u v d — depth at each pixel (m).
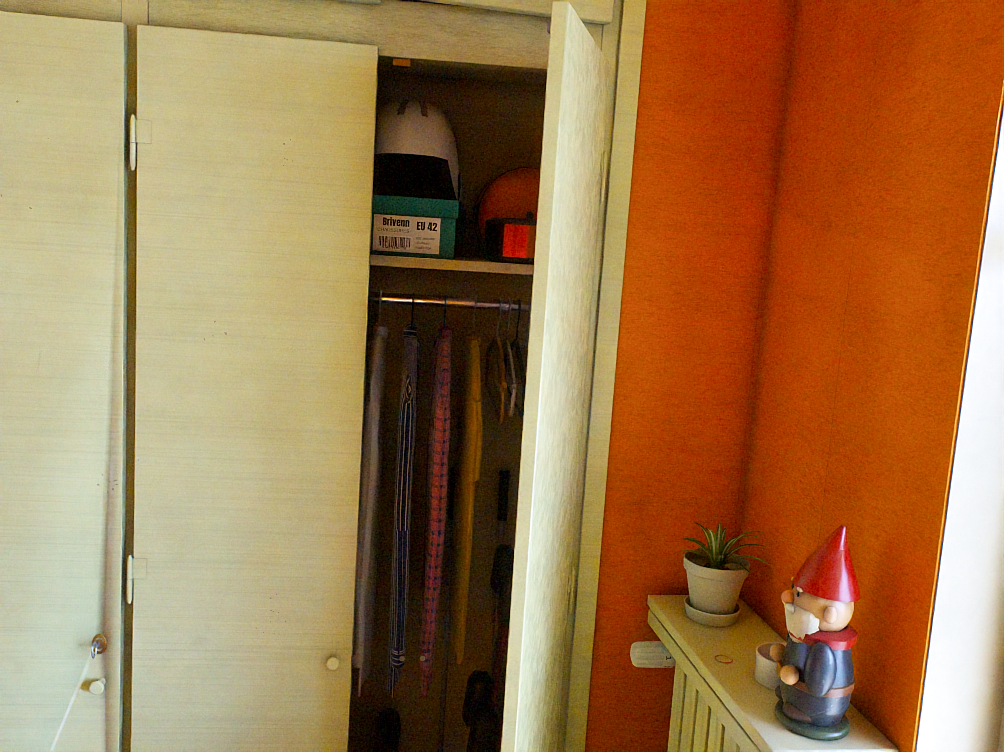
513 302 2.029
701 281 1.743
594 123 1.539
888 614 1.317
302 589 1.739
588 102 1.465
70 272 1.620
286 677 1.762
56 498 1.675
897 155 1.343
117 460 1.675
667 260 1.731
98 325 1.637
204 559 1.715
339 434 1.702
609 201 1.698
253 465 1.697
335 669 1.741
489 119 2.254
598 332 1.732
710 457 1.795
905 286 1.308
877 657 1.340
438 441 1.836
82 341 1.639
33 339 1.631
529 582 1.376
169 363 1.657
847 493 1.437
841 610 1.270
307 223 1.642
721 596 1.644
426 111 1.803
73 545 1.690
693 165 1.710
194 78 1.591
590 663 1.828
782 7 1.682
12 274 1.612
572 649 1.822
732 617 1.655
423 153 1.790
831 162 1.531
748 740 1.329
